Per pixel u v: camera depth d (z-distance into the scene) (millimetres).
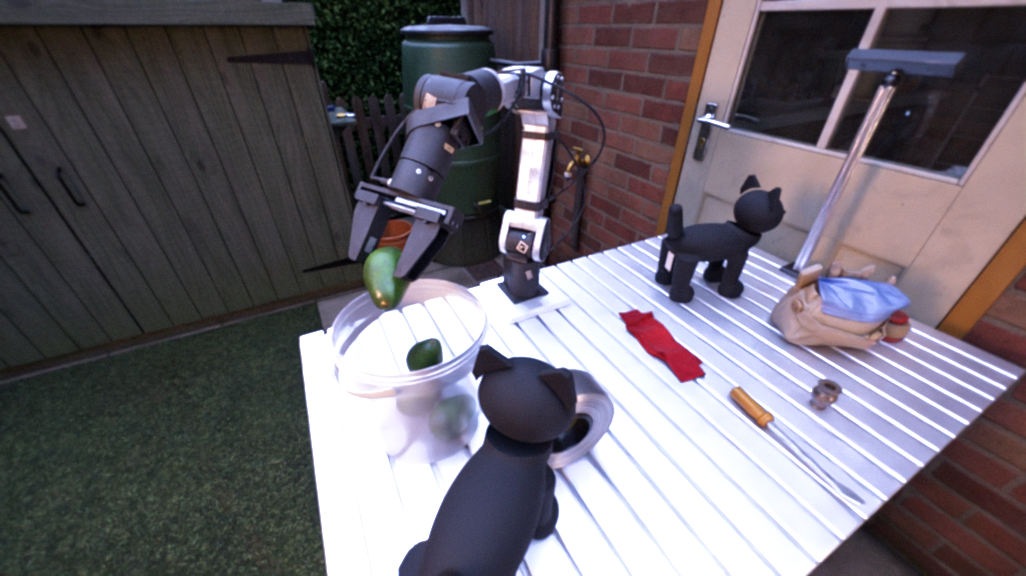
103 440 1453
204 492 1294
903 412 637
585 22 1655
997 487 922
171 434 1476
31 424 1509
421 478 541
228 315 2016
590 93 1745
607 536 481
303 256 2022
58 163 1431
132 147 1506
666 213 1552
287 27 1550
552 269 1003
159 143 1537
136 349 1858
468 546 327
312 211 1935
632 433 602
